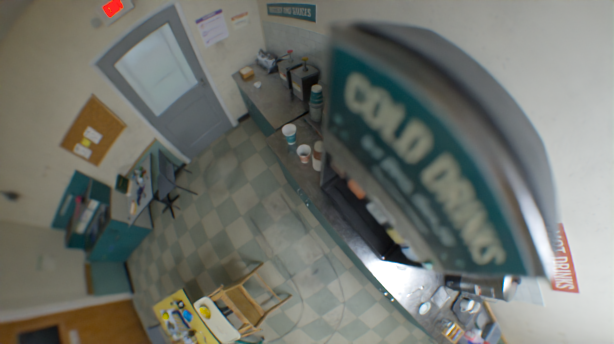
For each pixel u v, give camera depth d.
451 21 0.227
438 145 0.183
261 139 2.190
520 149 0.084
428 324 0.560
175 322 0.562
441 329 0.512
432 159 0.207
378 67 0.190
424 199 0.270
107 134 0.598
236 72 1.531
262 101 1.276
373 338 1.129
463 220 0.190
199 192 1.874
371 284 1.469
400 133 0.241
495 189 0.113
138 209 0.991
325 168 0.738
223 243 1.630
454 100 0.124
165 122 1.291
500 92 0.150
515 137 0.092
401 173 0.297
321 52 0.954
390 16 0.408
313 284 1.489
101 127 0.494
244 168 2.017
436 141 0.183
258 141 2.178
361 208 0.905
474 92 0.114
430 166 0.218
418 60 0.145
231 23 0.983
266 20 1.087
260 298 1.386
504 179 0.097
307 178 1.003
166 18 0.452
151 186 1.116
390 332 1.144
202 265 1.480
